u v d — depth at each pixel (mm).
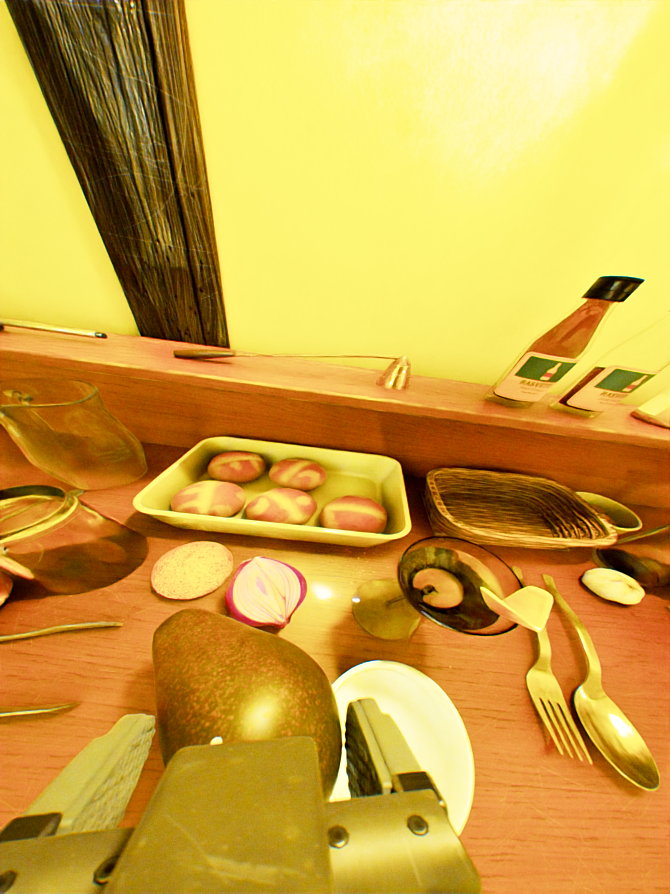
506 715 212
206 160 218
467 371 352
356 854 55
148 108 195
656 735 213
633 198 216
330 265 269
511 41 167
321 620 256
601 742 199
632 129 189
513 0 156
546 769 189
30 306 330
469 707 213
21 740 171
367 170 215
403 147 204
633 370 223
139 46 175
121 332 348
